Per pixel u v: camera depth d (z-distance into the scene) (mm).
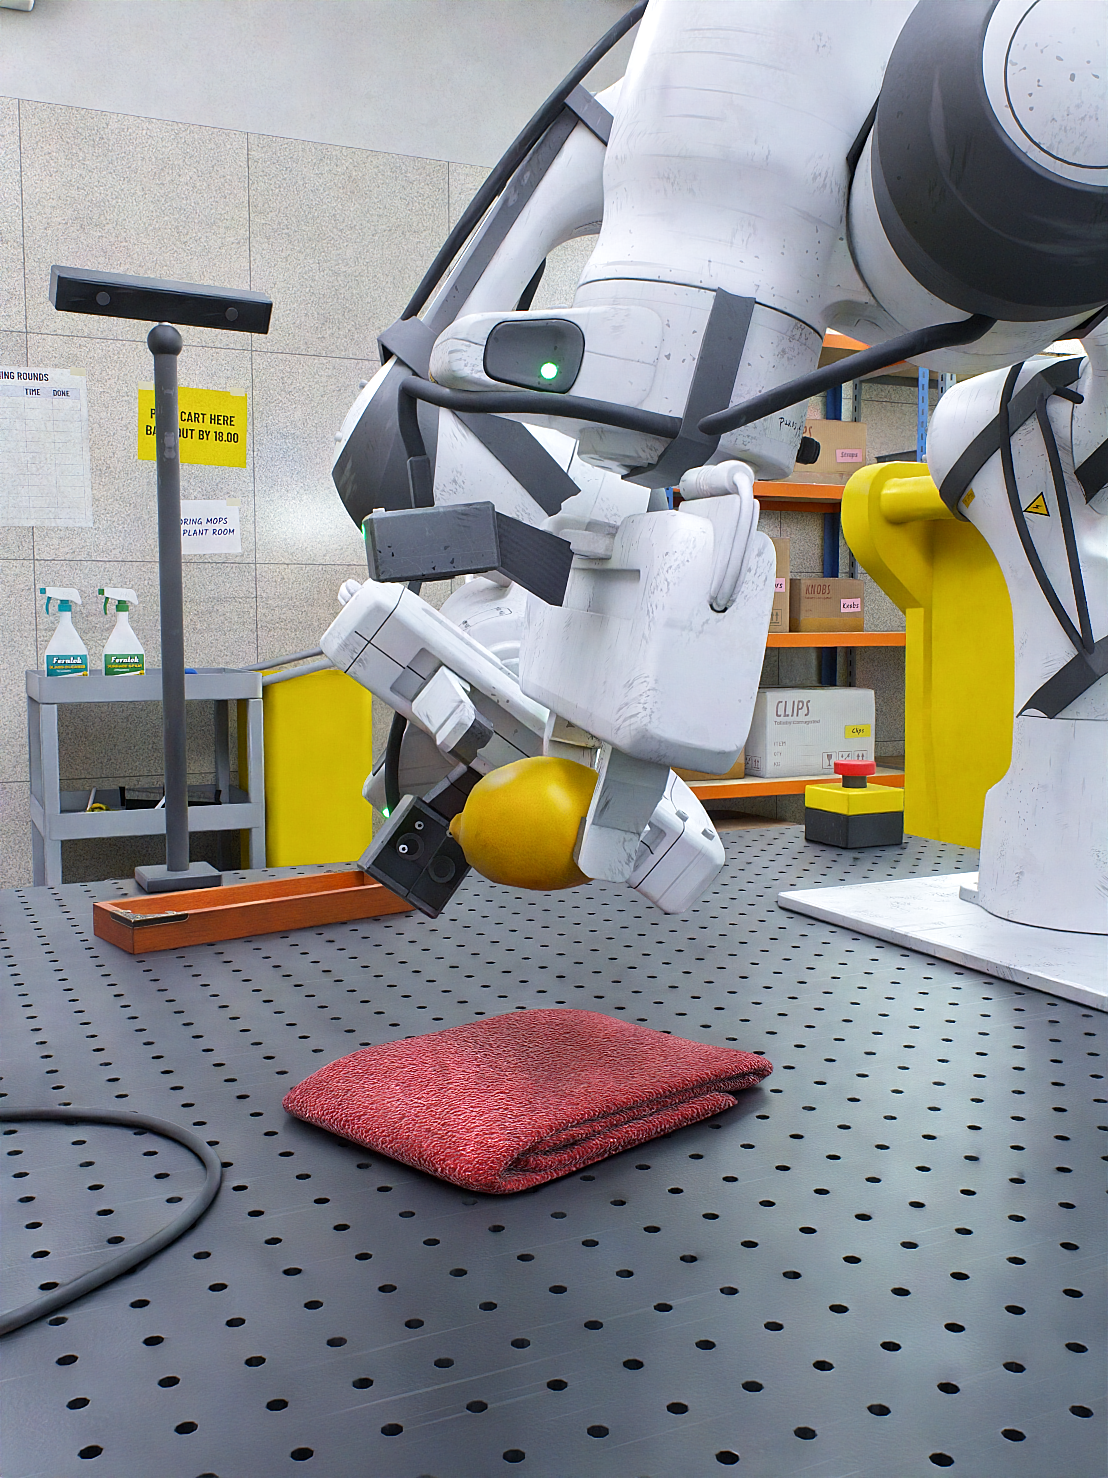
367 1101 577
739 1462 358
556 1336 421
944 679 2270
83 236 3694
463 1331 424
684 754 398
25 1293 448
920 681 2287
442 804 631
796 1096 632
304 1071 666
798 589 4234
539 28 4183
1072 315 402
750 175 436
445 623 616
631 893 1094
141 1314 434
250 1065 675
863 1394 390
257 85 3851
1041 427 908
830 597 4281
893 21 451
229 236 3853
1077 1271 463
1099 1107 618
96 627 3790
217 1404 385
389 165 4025
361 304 4024
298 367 3963
